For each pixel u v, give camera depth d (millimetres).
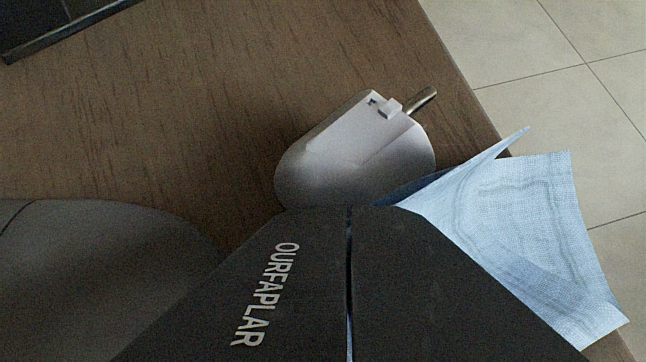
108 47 228
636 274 1039
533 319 85
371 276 96
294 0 250
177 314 86
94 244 137
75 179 193
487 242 181
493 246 180
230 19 241
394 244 107
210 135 206
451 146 210
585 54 1353
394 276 96
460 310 87
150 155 200
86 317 129
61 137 202
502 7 1431
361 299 89
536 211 190
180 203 190
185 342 79
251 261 100
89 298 131
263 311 86
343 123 168
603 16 1433
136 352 77
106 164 197
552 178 192
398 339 80
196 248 146
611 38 1389
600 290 179
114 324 130
